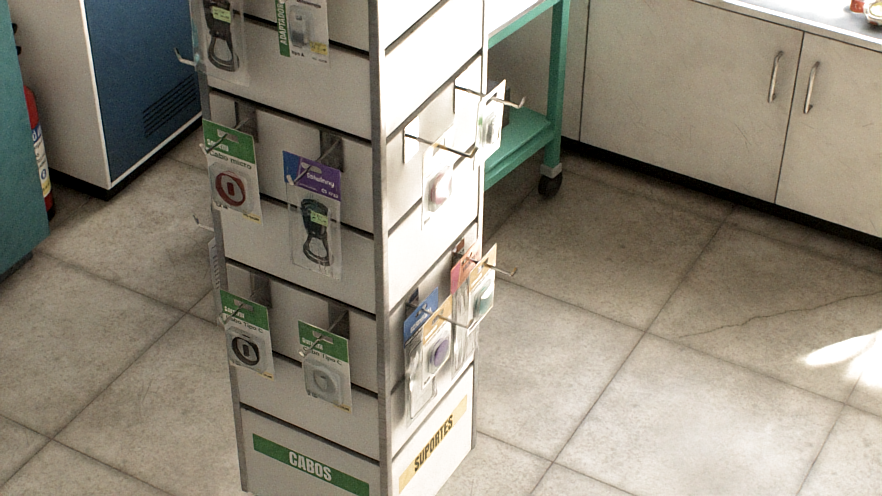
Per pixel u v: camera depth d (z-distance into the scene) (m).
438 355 2.107
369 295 2.019
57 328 3.457
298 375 2.187
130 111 3.724
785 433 3.215
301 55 1.779
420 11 1.842
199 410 3.261
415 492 2.330
